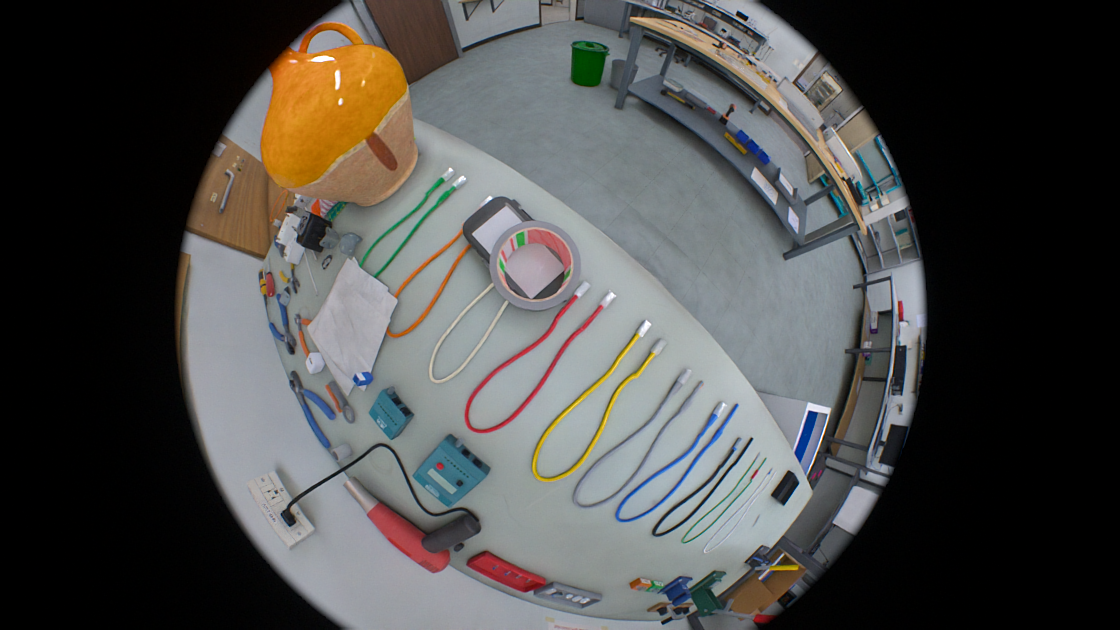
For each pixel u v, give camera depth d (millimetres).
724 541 255
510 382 297
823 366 1121
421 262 314
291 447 195
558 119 1303
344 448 264
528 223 238
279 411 218
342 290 297
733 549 247
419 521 268
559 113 1312
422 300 308
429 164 334
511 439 289
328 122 107
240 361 161
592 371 299
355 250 317
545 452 288
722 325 1158
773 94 428
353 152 170
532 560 262
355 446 281
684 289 1178
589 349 302
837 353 1130
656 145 1287
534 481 283
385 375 296
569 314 307
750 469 277
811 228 1264
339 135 132
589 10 1347
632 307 308
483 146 1274
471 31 1225
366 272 302
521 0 976
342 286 297
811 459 559
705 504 272
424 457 284
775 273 1198
